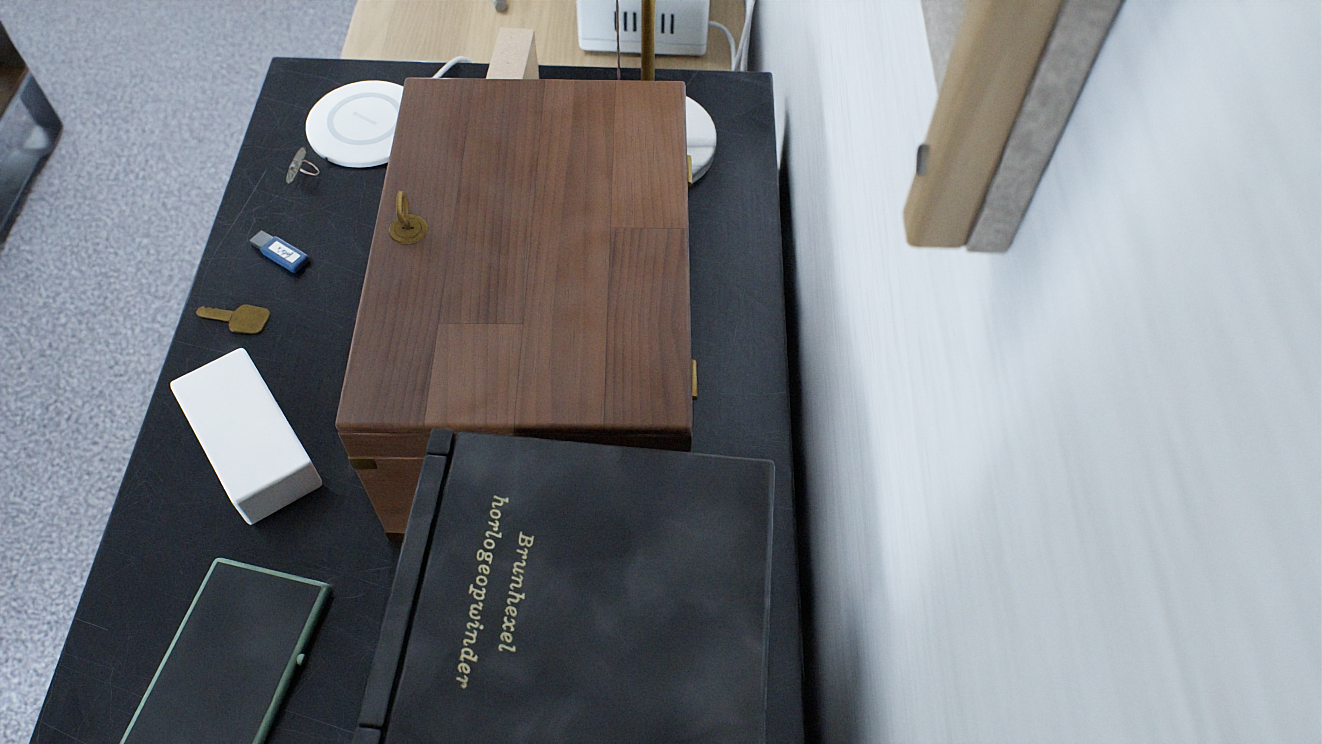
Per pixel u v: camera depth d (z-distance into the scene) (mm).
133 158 2066
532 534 446
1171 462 204
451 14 1168
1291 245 167
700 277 745
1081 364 249
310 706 571
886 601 449
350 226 766
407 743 397
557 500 456
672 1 1069
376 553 622
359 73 859
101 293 1876
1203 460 192
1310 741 158
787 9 901
